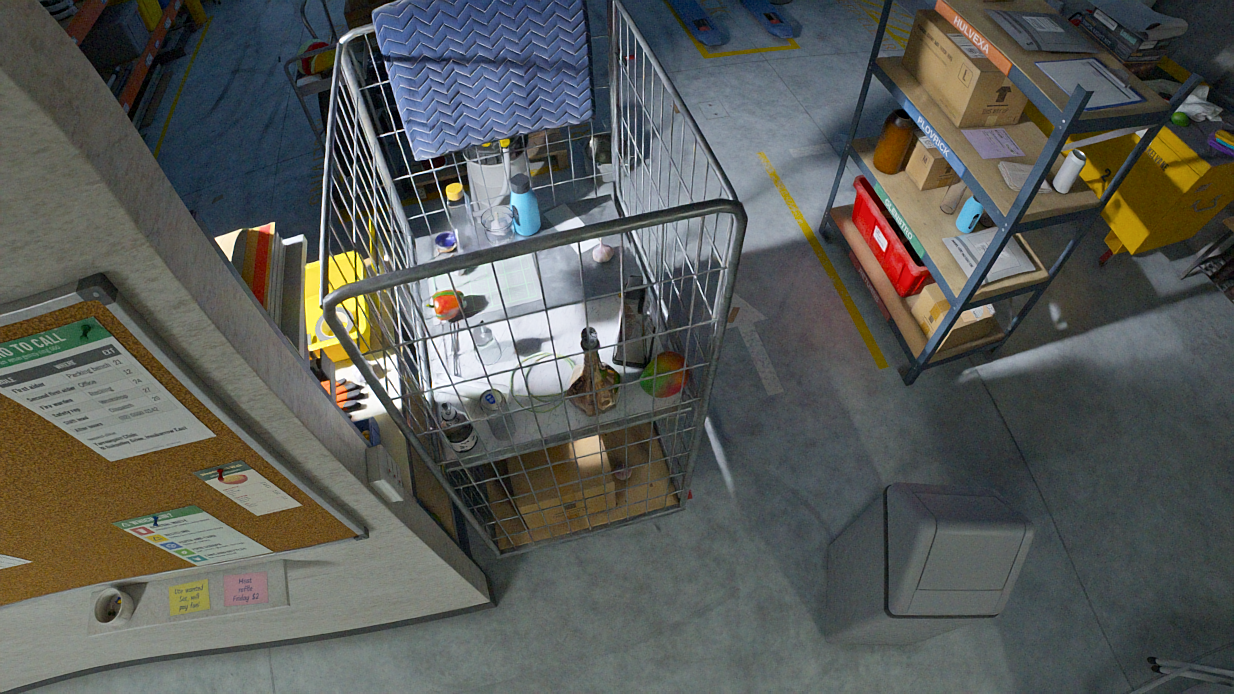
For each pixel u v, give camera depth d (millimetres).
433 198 3184
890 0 1922
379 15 1228
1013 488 2288
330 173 1021
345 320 1660
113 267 524
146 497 881
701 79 3691
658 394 1498
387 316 1686
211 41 4424
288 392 832
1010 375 2567
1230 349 2604
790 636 2047
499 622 2096
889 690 1916
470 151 2468
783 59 3824
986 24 1598
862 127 3454
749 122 3462
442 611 2012
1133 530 2140
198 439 789
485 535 1841
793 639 2040
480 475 2192
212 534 1058
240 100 3844
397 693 1950
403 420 1182
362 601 1702
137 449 763
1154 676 1831
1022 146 1914
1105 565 2075
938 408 2495
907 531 1475
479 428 1508
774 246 2966
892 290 2623
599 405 1447
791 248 2958
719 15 4131
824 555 2196
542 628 2085
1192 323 2699
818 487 2337
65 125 400
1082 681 1847
